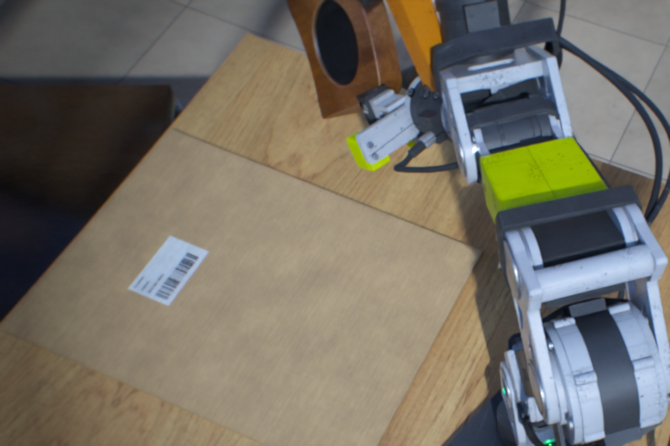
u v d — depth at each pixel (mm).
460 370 793
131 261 847
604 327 427
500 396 770
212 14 2266
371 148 642
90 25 2239
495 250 860
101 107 1537
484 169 490
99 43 2210
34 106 1536
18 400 780
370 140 642
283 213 877
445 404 776
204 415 767
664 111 2109
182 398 775
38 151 1488
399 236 863
